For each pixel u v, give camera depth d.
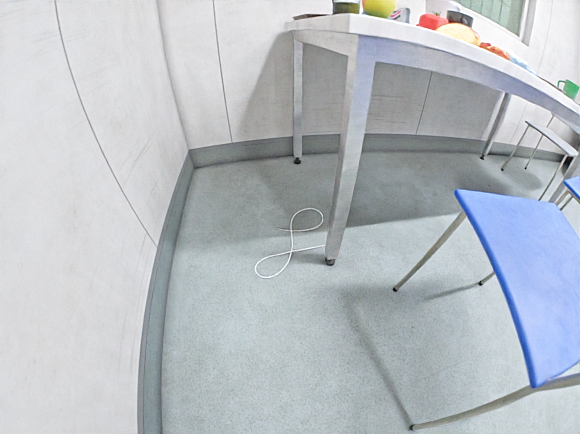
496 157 1.511
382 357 0.609
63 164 0.311
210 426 0.470
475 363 0.550
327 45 0.474
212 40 0.801
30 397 0.136
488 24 0.746
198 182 1.193
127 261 0.535
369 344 0.641
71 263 0.323
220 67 0.908
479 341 0.599
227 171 1.253
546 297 0.239
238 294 0.763
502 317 0.643
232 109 1.082
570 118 0.445
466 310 0.685
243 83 0.991
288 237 0.932
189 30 0.740
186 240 0.922
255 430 0.473
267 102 1.088
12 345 0.145
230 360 0.611
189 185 1.175
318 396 0.542
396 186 1.161
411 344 0.628
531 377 0.171
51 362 0.210
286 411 0.513
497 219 0.362
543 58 0.827
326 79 1.035
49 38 0.187
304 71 0.991
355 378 0.572
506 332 0.600
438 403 0.488
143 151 0.672
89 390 0.270
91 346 0.323
